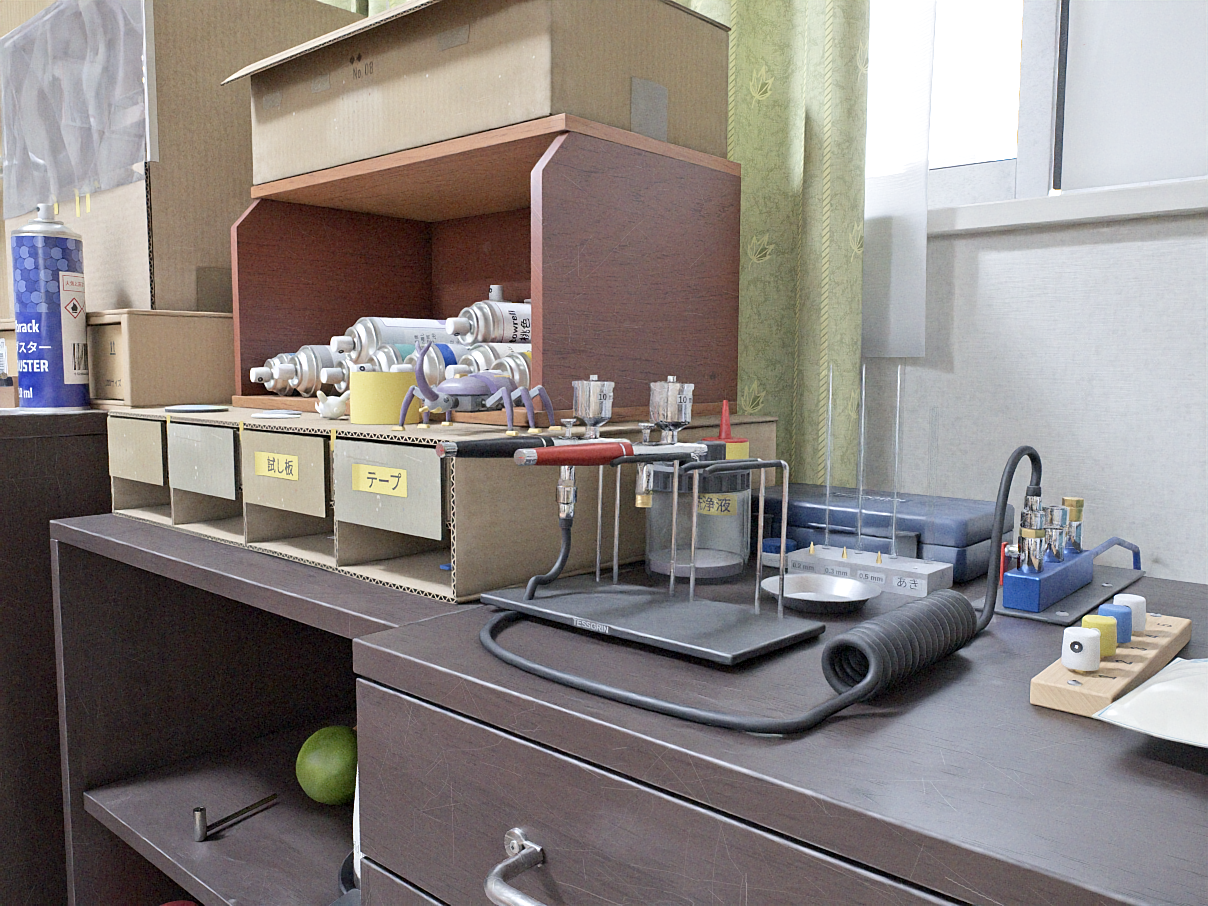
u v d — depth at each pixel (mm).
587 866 419
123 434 912
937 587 639
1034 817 323
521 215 1071
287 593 636
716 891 373
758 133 980
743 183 974
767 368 1006
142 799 926
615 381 769
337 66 890
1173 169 867
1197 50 849
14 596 975
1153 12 869
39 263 982
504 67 744
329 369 927
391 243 1134
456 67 781
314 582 664
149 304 1014
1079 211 818
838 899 337
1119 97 892
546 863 437
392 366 826
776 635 506
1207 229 775
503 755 452
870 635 430
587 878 420
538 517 653
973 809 329
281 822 881
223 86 1056
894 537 674
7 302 1585
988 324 896
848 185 884
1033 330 869
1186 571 801
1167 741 389
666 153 799
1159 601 620
